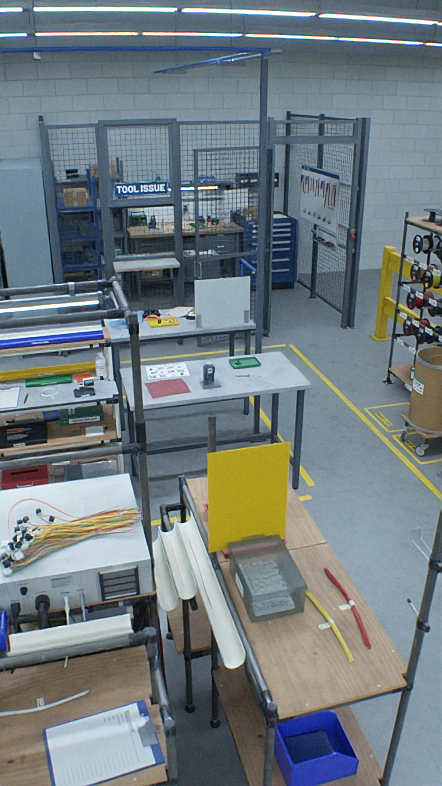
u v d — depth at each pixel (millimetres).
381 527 4152
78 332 4043
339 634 2070
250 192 9053
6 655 1801
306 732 2333
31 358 6774
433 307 5514
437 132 9392
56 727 1813
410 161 9483
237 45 8212
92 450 1999
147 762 1716
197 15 7923
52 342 3945
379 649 2026
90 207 6596
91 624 1838
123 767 1701
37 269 6370
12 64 7544
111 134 8220
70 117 7995
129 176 8515
